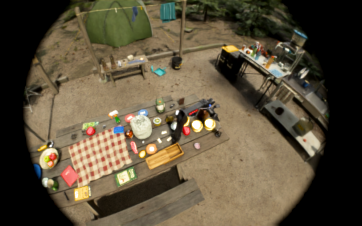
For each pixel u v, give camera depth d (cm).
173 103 171.1
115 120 145.4
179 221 150.3
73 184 105.6
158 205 126.0
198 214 155.8
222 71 350.8
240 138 226.7
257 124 246.6
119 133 140.8
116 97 276.1
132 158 124.8
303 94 181.1
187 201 129.4
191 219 152.1
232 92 300.1
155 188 173.9
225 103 277.5
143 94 284.6
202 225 147.9
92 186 106.5
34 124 223.2
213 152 209.4
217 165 196.6
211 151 210.3
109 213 150.6
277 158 204.2
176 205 126.7
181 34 310.3
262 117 257.8
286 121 231.7
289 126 225.2
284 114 242.4
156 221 116.8
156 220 117.4
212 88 305.7
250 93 301.0
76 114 244.2
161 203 127.3
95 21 386.3
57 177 107.2
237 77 337.4
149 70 340.1
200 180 182.2
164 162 118.8
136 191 169.9
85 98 271.3
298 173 186.9
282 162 199.5
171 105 166.6
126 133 131.5
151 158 121.1
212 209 159.6
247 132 234.8
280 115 240.3
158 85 304.6
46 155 116.4
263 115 261.0
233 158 204.0
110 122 149.1
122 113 196.1
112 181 110.7
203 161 199.8
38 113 240.5
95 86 295.7
